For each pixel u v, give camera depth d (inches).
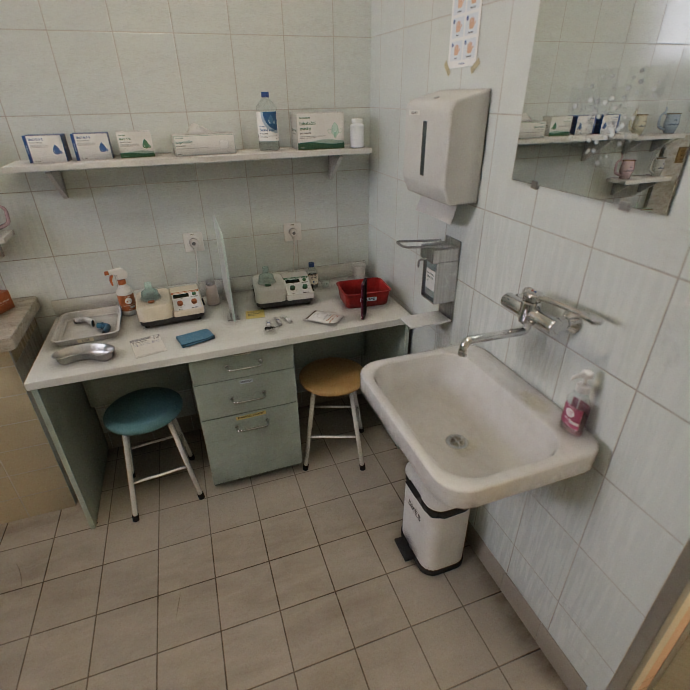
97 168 60.58
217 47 65.31
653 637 39.70
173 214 73.61
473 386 53.11
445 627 58.64
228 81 67.68
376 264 85.58
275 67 68.87
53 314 74.53
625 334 37.13
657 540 37.66
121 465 85.26
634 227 34.74
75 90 62.20
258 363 68.88
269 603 61.72
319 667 54.74
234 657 55.85
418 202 66.08
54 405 64.07
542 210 43.40
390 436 90.35
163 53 63.55
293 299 75.70
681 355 33.01
